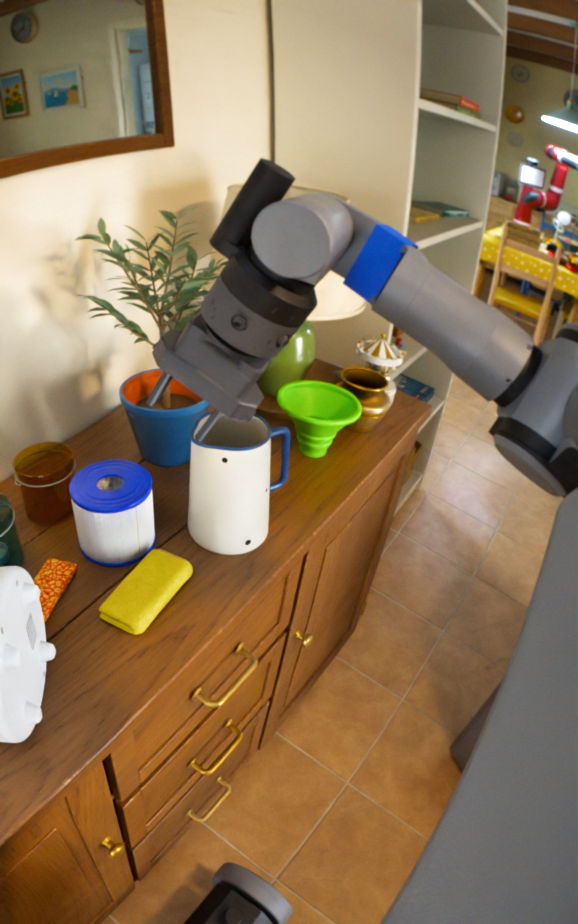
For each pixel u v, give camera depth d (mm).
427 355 1691
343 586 1170
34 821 579
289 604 907
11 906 716
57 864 754
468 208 1209
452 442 2304
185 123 729
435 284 340
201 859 1339
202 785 1143
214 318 452
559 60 2043
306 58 677
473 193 1161
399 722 1500
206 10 575
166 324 745
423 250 1428
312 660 1311
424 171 1220
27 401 880
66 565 761
